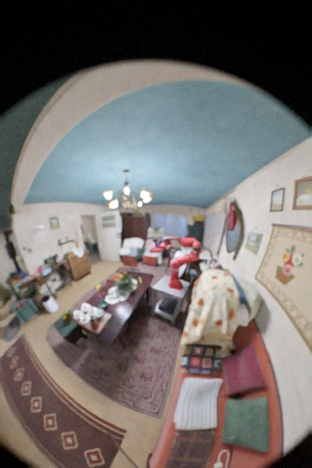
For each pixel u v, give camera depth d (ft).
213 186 3.539
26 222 2.864
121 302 3.480
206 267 6.213
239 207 2.974
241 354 1.398
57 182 2.159
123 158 1.975
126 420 1.061
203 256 7.212
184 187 4.723
